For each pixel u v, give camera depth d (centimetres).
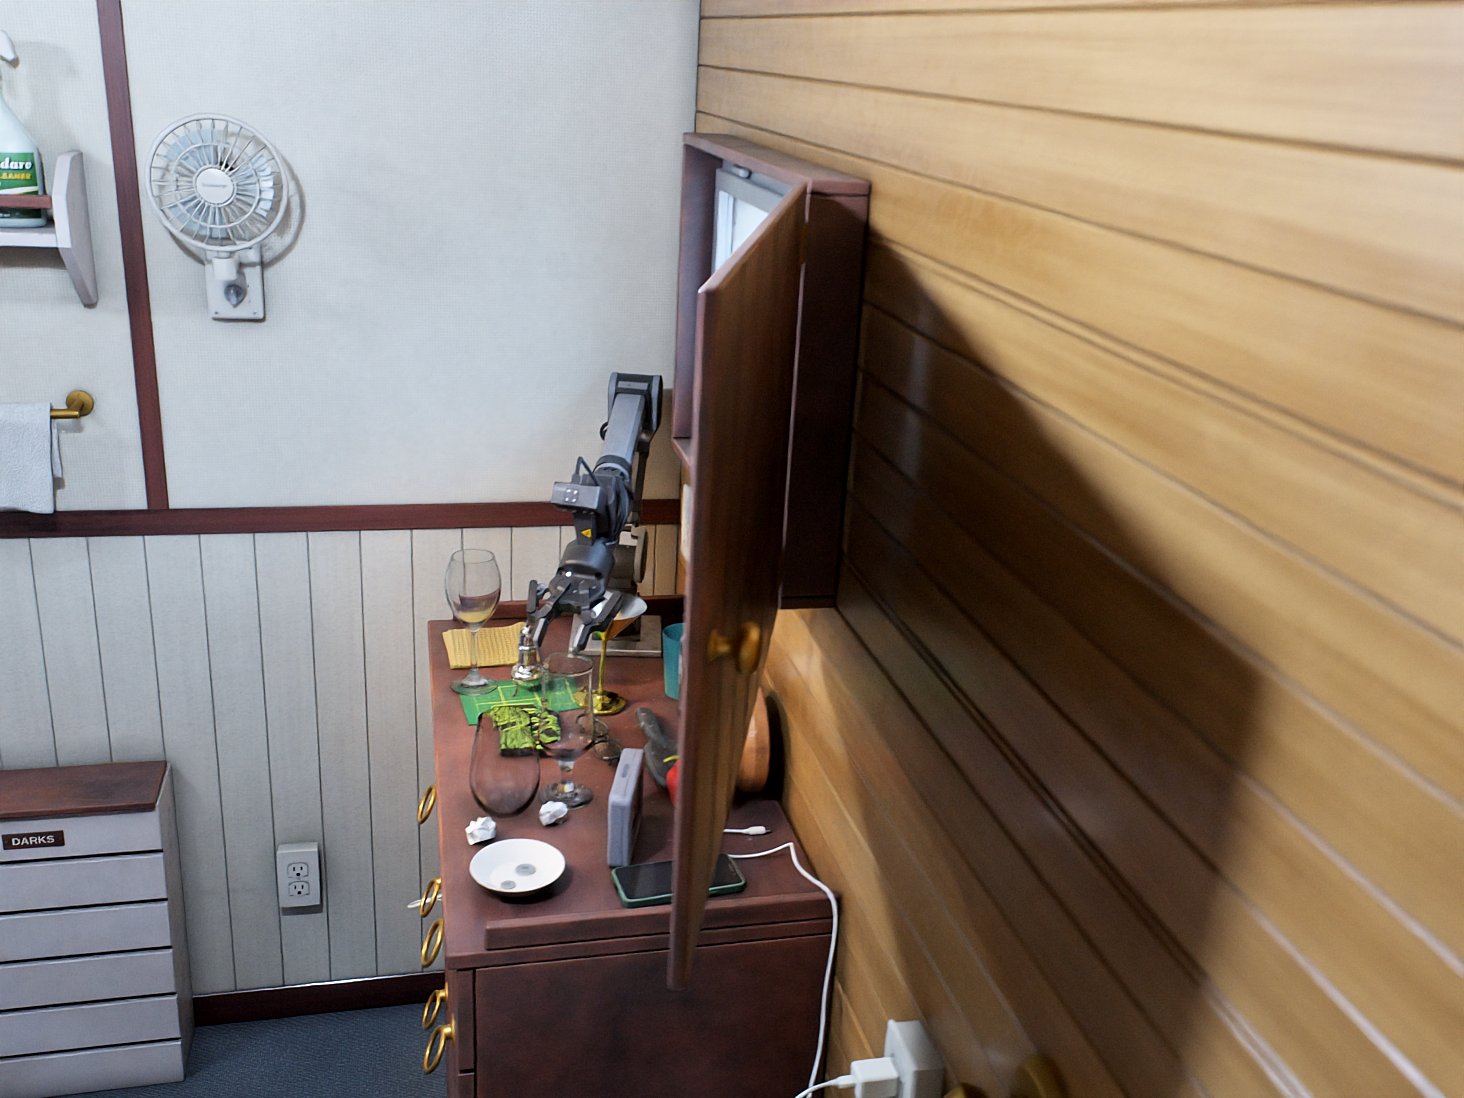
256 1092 245.0
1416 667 66.7
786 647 178.3
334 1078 249.1
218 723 240.7
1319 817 74.2
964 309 118.9
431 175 217.5
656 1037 158.6
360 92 211.0
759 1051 162.8
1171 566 87.7
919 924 133.8
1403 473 67.3
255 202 197.5
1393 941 68.9
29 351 213.1
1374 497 69.3
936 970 130.0
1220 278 81.7
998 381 112.8
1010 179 109.2
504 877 161.2
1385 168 67.9
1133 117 90.9
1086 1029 100.8
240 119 208.6
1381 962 69.8
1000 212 111.2
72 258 198.8
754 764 176.6
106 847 227.9
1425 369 65.6
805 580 154.9
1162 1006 90.4
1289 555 76.1
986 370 115.2
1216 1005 84.6
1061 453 102.0
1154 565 89.7
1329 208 72.0
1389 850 69.0
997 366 112.6
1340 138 71.1
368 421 228.5
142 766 235.7
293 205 214.4
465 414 231.8
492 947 149.4
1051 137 102.2
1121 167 92.5
